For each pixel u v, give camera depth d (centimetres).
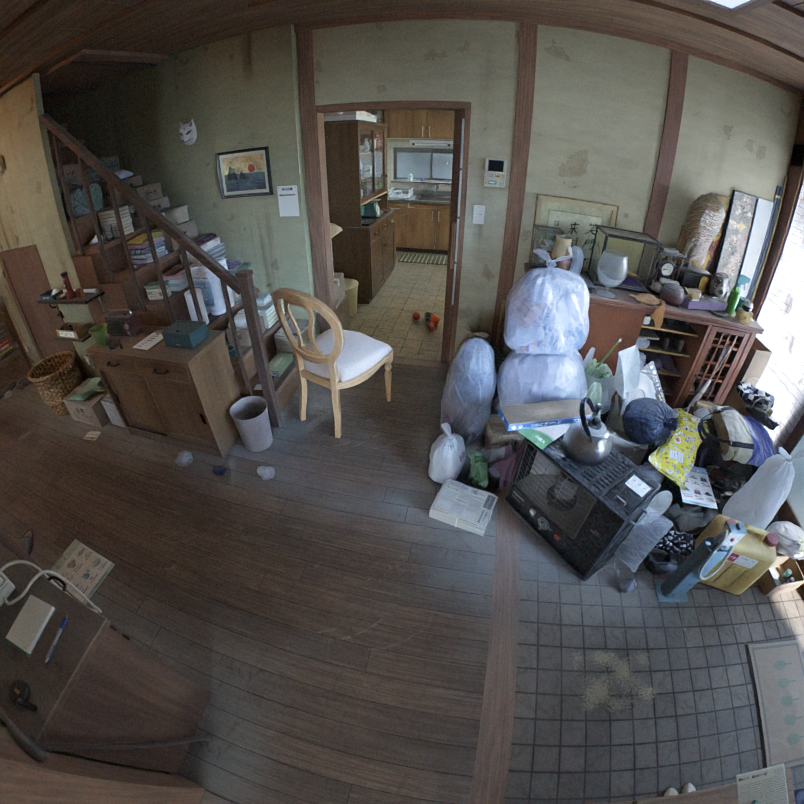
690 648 116.6
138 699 74.1
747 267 190.1
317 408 254.3
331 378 210.3
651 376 191.7
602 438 144.0
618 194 194.8
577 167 192.5
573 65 159.1
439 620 140.7
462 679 120.2
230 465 210.2
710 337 184.6
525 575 155.9
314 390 271.0
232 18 142.7
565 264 183.6
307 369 221.4
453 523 178.6
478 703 112.3
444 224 519.0
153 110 207.2
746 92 133.9
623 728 96.6
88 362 241.1
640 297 184.6
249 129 209.5
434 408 254.5
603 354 209.8
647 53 142.6
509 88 175.6
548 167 196.8
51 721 45.0
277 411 232.2
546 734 100.0
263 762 92.3
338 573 158.5
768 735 74.3
